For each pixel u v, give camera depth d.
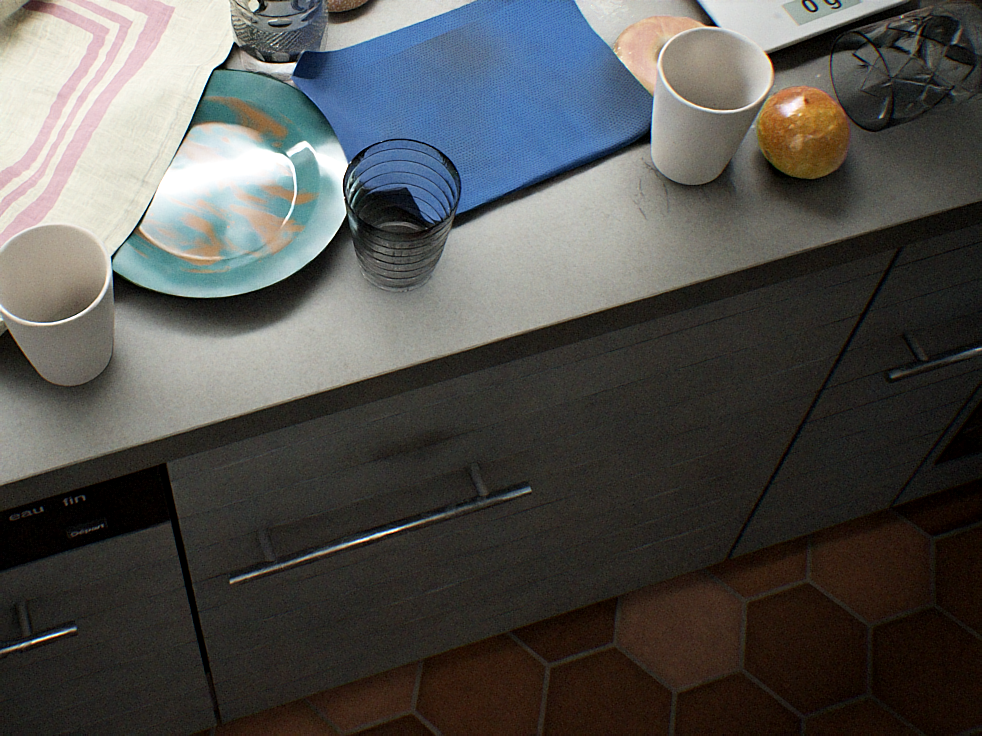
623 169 1.160
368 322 1.086
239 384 1.058
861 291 1.257
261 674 1.565
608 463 1.392
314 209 1.122
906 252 1.223
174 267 1.095
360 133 1.172
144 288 1.104
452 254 1.118
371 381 1.065
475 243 1.123
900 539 1.933
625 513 1.517
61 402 1.052
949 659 1.845
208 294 1.078
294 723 1.810
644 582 1.727
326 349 1.073
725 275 1.106
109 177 1.141
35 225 1.107
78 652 1.357
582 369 1.209
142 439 1.035
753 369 1.320
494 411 1.221
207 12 1.250
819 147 1.120
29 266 1.031
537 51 1.224
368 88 1.204
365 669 1.661
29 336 0.984
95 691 1.451
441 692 1.829
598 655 1.853
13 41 1.233
